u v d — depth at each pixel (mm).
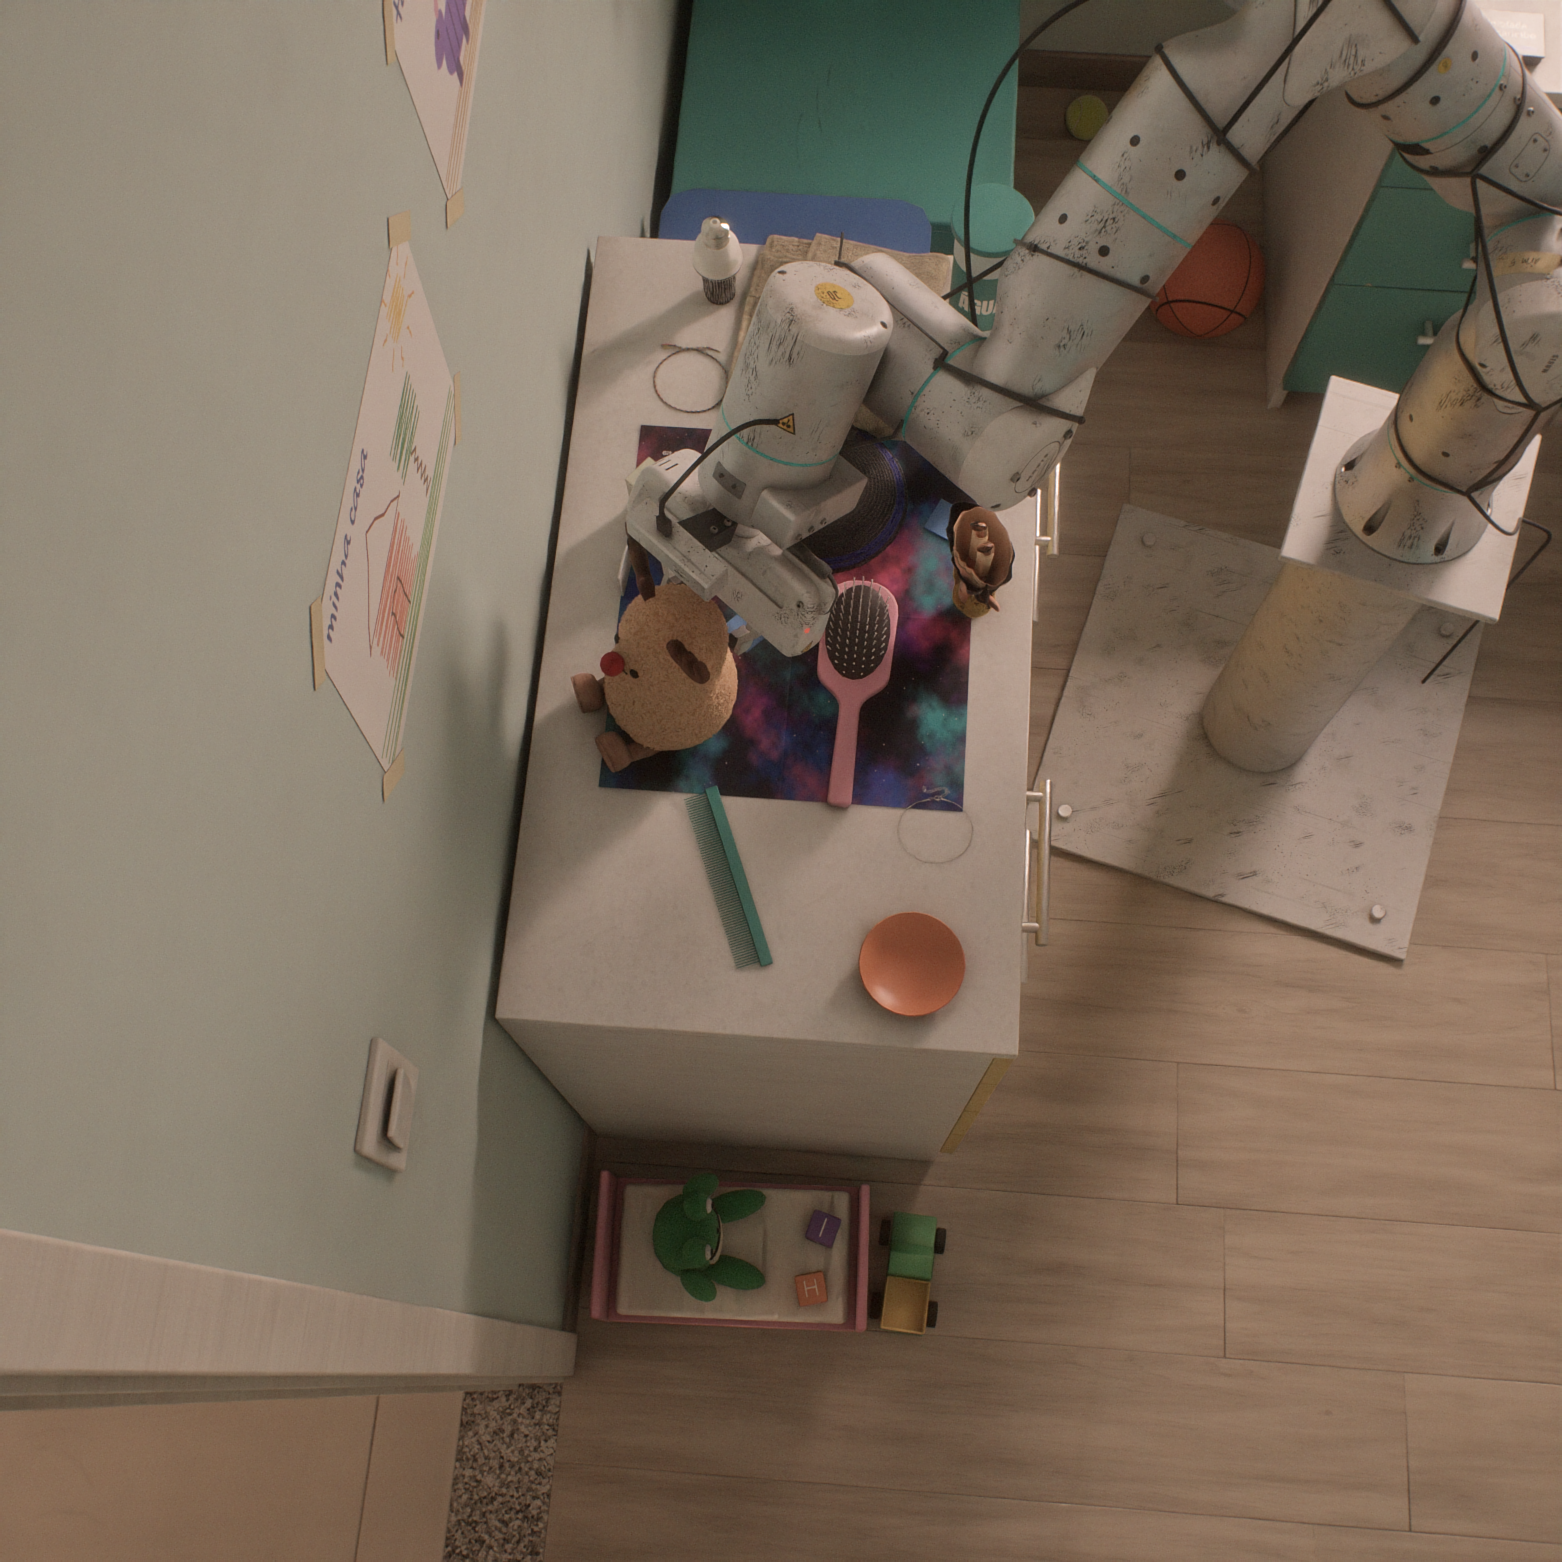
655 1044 1590
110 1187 750
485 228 1330
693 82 2293
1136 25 2690
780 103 2280
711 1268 2109
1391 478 1721
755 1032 1517
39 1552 2121
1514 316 1421
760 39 2315
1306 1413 2157
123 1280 742
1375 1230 2228
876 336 1269
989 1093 1720
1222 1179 2251
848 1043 1514
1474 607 1776
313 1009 1025
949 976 1523
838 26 2320
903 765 1595
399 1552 2116
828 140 2260
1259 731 2292
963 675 1624
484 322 1348
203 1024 848
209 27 772
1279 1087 2289
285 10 866
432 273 1182
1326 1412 2157
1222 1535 2112
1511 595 2517
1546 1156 2256
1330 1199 2241
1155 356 2654
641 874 1565
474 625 1384
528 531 1580
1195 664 2474
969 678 1624
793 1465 2144
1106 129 1250
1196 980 2337
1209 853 2382
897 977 1528
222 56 789
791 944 1542
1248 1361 2177
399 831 1195
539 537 1635
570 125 1651
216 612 828
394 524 1127
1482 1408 2156
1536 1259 2214
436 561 1247
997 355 1293
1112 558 2530
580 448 1708
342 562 1020
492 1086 1587
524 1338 1788
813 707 1615
